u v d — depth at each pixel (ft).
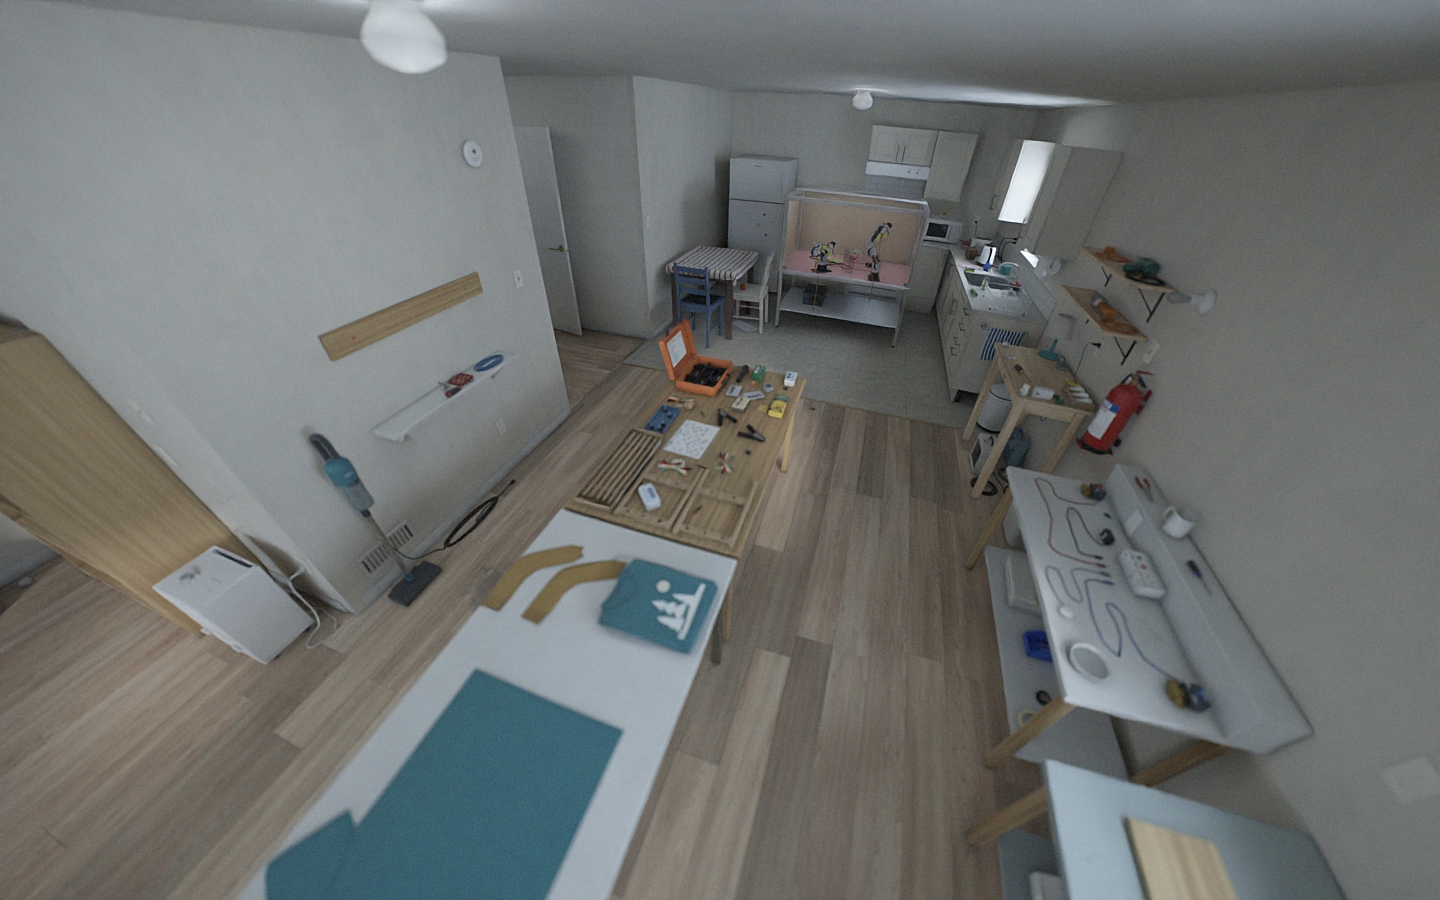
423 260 7.154
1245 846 3.428
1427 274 3.538
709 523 6.098
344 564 6.884
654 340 16.245
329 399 6.197
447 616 7.383
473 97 7.291
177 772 5.323
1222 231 5.997
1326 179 4.588
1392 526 3.458
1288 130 5.173
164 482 6.004
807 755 6.015
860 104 12.725
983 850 5.196
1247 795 4.096
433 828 3.313
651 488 6.399
